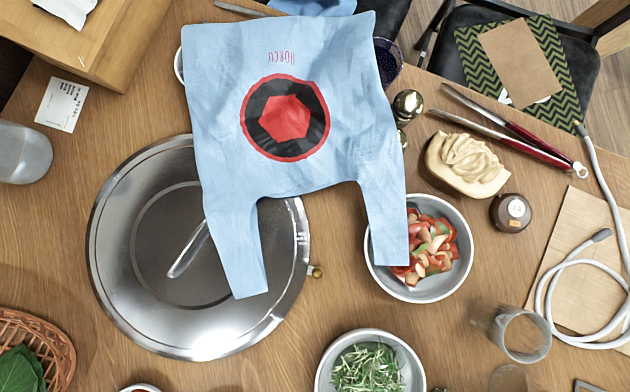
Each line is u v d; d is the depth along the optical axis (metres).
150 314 0.501
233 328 0.501
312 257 0.524
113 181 0.523
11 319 0.480
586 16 1.169
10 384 0.491
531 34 0.838
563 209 0.530
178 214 0.515
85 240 0.517
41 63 0.546
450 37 0.839
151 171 0.520
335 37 0.527
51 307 0.513
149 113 0.540
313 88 0.485
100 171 0.532
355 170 0.473
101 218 0.513
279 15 0.556
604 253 0.524
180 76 0.522
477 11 0.845
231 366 0.509
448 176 0.505
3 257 0.519
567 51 0.838
